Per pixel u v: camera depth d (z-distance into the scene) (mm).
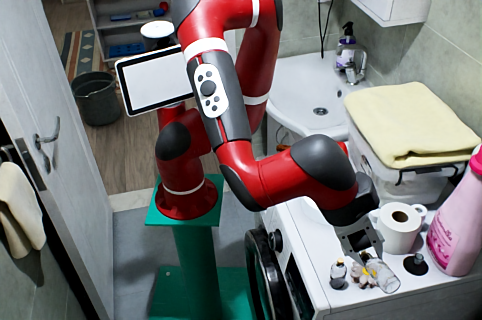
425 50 1430
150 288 2090
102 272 1909
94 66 3880
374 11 1410
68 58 4026
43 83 1514
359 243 793
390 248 1147
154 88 1121
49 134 1471
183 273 1668
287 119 1681
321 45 2102
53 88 1642
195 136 1138
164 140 1157
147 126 3135
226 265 2175
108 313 1875
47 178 1356
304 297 1123
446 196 1316
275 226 1332
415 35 1470
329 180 697
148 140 3005
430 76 1428
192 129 1136
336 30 2068
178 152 1162
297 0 1929
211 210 1401
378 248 861
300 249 1185
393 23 1375
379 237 844
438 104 1277
